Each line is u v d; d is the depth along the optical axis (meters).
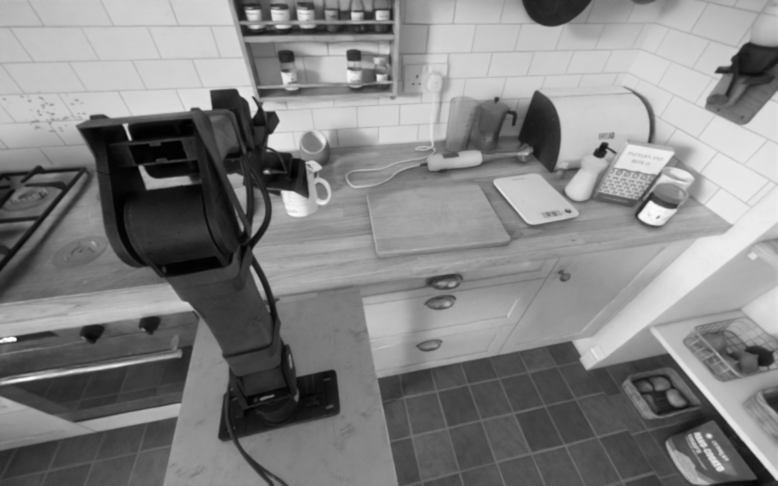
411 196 0.898
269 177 0.591
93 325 0.699
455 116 1.127
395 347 1.120
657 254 1.016
